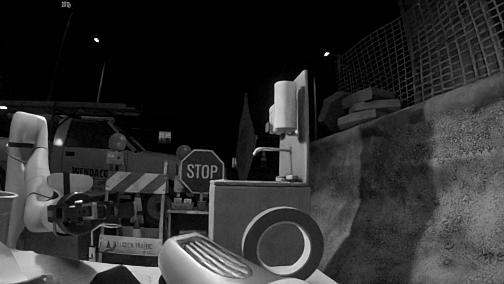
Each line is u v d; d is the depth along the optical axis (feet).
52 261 1.113
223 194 3.487
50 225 1.257
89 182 1.435
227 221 3.445
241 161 9.649
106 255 7.976
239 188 3.543
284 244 3.557
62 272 1.007
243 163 9.237
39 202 1.470
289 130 4.077
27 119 1.861
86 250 6.895
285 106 3.951
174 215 8.166
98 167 13.485
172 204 7.351
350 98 6.830
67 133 13.592
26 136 1.857
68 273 1.013
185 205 7.424
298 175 4.132
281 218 1.170
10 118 16.732
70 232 1.159
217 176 8.754
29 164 1.642
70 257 6.212
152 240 7.090
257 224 1.153
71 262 1.166
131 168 13.913
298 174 4.135
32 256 1.105
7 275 0.684
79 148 13.372
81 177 1.393
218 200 3.462
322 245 1.174
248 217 3.511
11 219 1.713
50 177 1.211
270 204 3.599
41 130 1.972
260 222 1.156
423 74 7.561
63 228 1.154
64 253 6.186
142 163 14.086
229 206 3.480
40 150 1.809
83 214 0.959
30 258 1.069
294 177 3.941
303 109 4.067
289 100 3.968
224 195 3.488
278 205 3.620
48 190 1.643
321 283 1.170
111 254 8.180
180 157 10.082
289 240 3.580
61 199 1.203
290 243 3.576
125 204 1.177
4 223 0.923
